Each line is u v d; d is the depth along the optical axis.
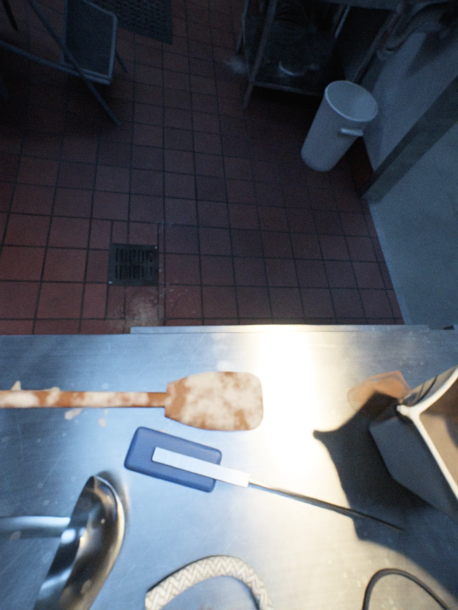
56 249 1.329
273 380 0.363
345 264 1.641
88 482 0.273
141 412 0.320
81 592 0.210
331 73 1.974
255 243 1.568
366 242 1.733
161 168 1.619
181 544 0.286
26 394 0.296
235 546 0.294
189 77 1.941
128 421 0.314
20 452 0.286
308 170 1.854
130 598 0.269
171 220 1.511
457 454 0.370
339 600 0.300
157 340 0.352
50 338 0.328
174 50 2.001
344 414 0.366
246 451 0.328
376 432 0.351
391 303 1.607
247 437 0.333
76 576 0.207
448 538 0.341
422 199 1.976
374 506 0.335
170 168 1.633
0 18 1.729
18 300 1.216
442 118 1.416
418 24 1.362
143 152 1.634
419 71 1.497
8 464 0.282
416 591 0.318
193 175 1.650
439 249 1.836
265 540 0.301
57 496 0.280
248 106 1.957
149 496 0.294
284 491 0.310
